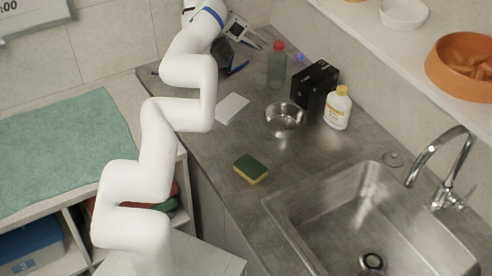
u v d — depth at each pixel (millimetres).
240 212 1379
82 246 1639
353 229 1543
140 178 1051
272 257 1282
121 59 1791
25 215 1404
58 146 1585
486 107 1006
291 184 1446
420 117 1452
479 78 1027
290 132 1556
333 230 1540
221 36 1966
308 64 1858
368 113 1673
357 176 1554
